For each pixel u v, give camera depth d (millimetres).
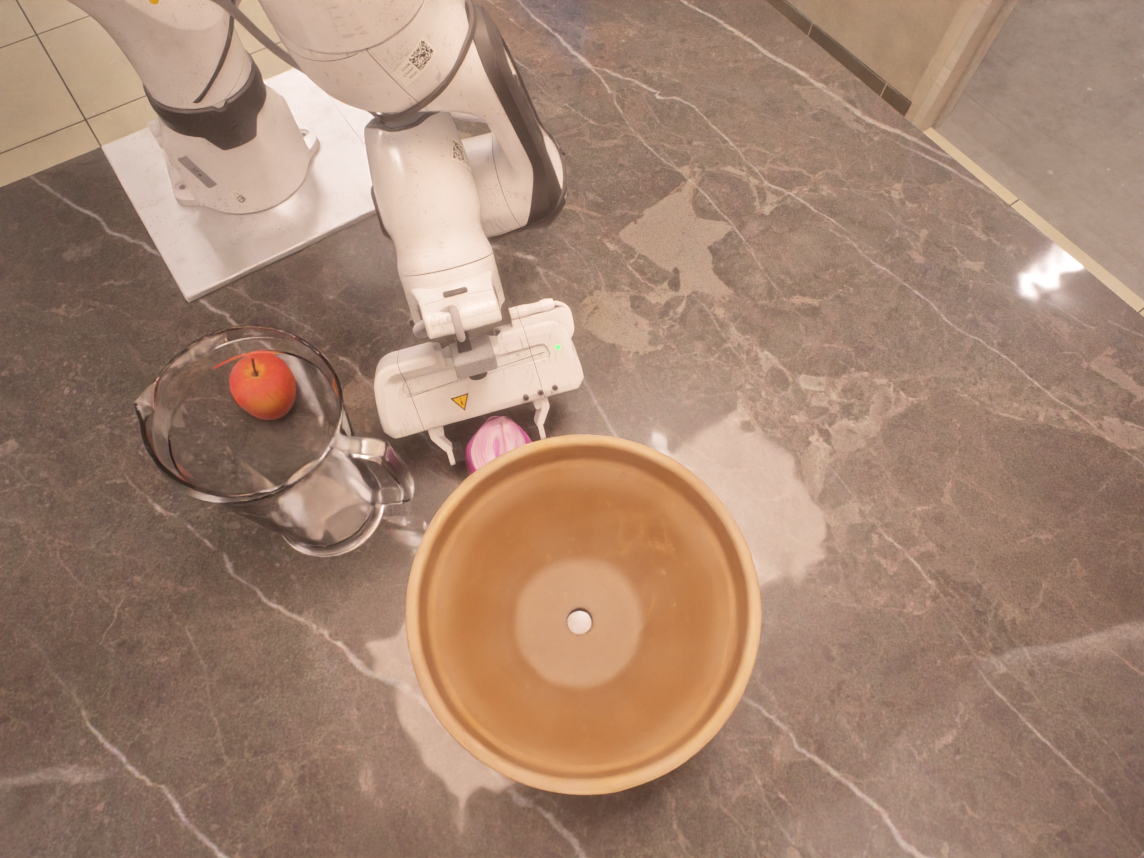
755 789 625
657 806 618
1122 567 718
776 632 683
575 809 615
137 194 877
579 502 674
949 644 682
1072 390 803
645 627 669
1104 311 850
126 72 2222
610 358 807
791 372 805
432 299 601
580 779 512
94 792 613
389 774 624
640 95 986
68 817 604
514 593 677
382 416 666
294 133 868
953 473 757
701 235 885
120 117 2142
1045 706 660
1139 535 733
